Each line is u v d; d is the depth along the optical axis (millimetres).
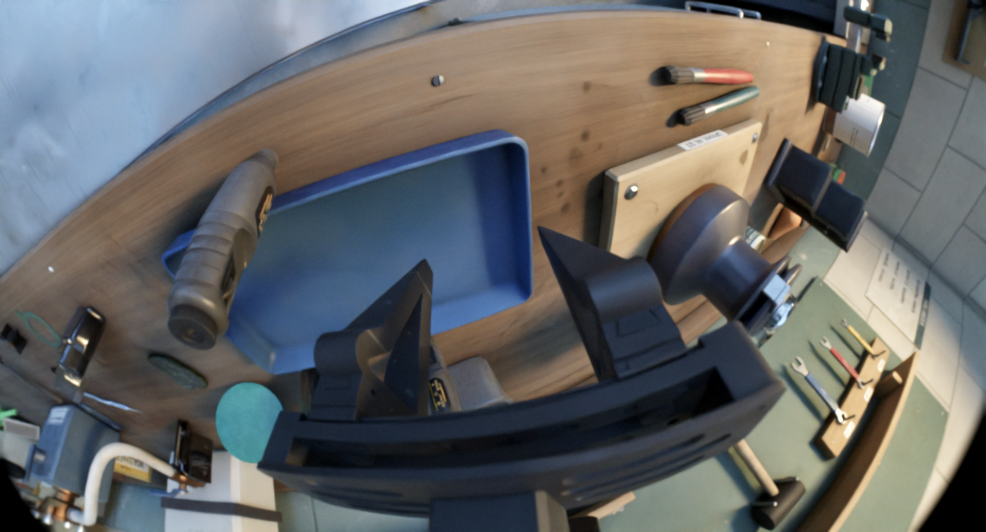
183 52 149
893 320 362
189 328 64
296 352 261
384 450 69
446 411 242
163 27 130
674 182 297
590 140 256
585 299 88
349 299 254
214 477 300
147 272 169
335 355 89
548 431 62
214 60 165
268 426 245
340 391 83
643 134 274
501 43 189
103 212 128
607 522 346
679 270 305
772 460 312
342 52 878
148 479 266
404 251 246
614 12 201
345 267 235
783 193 500
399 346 130
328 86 168
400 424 70
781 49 286
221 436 215
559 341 438
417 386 115
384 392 94
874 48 453
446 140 215
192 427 300
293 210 195
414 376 118
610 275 82
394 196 218
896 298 397
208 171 160
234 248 95
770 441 346
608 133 259
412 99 191
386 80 179
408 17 889
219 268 81
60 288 121
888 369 279
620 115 253
